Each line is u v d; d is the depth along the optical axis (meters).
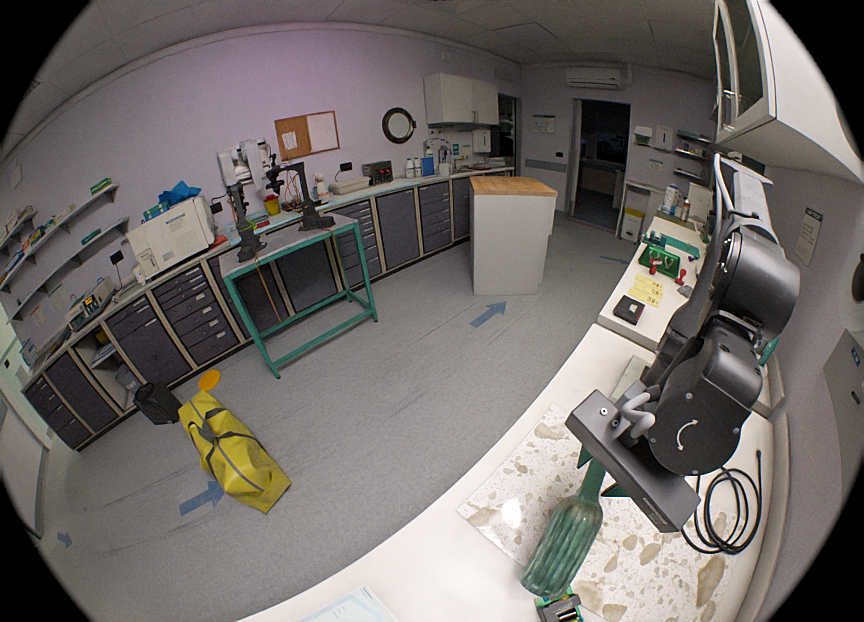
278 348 1.978
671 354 0.338
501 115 6.938
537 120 3.658
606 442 0.142
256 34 1.168
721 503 0.193
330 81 1.864
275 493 0.980
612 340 0.559
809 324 0.189
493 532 0.282
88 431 0.884
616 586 0.172
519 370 1.649
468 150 3.385
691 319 0.302
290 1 0.943
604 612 0.146
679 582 0.129
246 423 1.393
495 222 1.979
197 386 1.631
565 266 2.744
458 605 0.203
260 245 1.477
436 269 2.847
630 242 3.311
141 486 0.850
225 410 1.171
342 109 2.093
